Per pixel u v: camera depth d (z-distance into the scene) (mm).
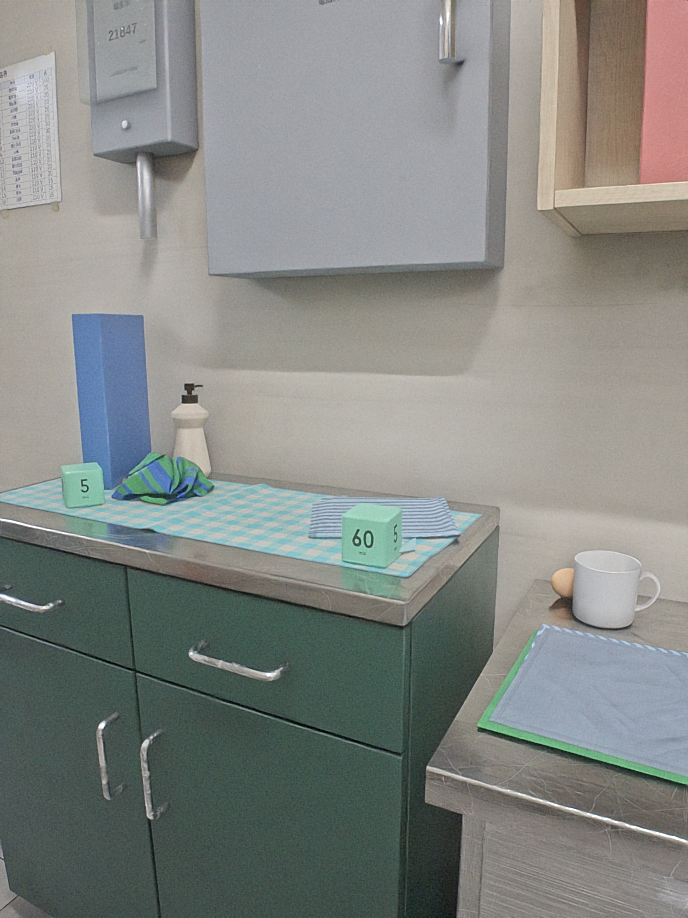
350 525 757
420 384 1039
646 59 631
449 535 852
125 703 903
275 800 804
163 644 844
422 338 1023
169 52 1053
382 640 688
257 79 950
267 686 774
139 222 1172
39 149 1325
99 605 889
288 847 810
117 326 1124
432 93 839
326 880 791
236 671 740
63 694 968
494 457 1005
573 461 951
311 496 1071
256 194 986
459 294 984
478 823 595
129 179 1232
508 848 564
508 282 947
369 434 1097
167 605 827
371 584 708
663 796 528
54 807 1042
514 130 903
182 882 924
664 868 489
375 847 745
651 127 641
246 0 934
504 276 948
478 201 838
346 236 932
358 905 775
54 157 1310
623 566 879
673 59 620
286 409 1163
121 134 1122
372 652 697
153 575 829
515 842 560
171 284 1231
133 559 834
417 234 884
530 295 936
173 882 934
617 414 912
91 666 923
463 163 838
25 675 1005
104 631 894
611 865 522
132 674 885
